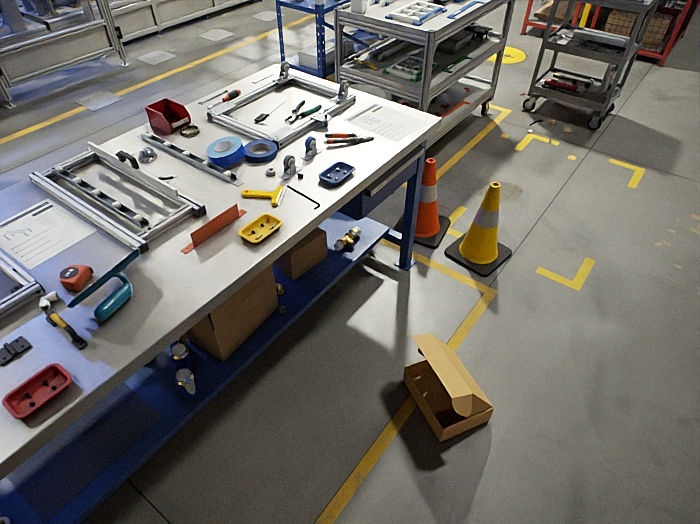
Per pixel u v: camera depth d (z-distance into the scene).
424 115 2.020
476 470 1.788
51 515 1.468
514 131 3.613
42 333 1.193
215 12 5.605
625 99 4.003
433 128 1.978
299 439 1.873
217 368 1.848
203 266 1.366
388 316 2.319
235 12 5.606
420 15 2.717
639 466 1.800
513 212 2.905
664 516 1.675
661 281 2.492
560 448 1.850
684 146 3.463
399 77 2.918
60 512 1.474
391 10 2.832
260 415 1.946
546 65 4.511
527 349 2.182
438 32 2.541
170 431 1.664
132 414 1.709
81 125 3.664
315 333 2.245
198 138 1.879
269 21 5.383
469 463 1.807
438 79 2.899
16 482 1.538
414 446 1.854
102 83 4.202
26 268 1.358
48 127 3.639
